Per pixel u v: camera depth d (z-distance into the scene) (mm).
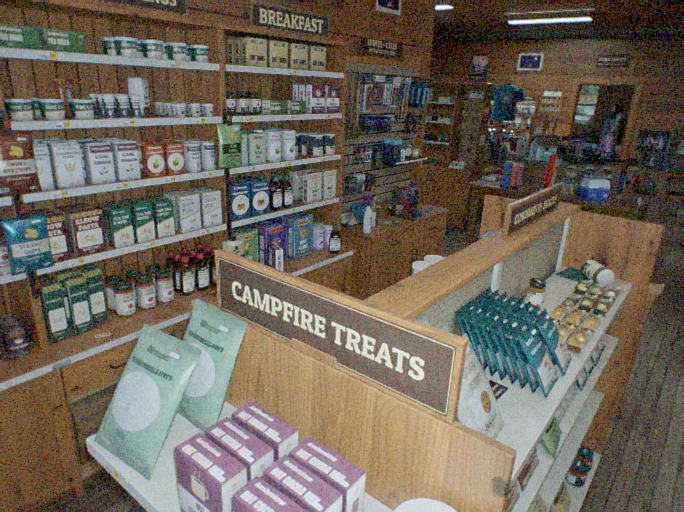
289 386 1010
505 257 1547
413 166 4608
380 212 4233
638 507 2298
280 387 1031
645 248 2101
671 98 7905
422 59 4309
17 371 1875
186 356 985
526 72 9194
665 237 6684
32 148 1784
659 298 4704
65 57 1837
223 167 2496
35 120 1833
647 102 8119
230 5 2671
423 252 4285
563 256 2320
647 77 8039
